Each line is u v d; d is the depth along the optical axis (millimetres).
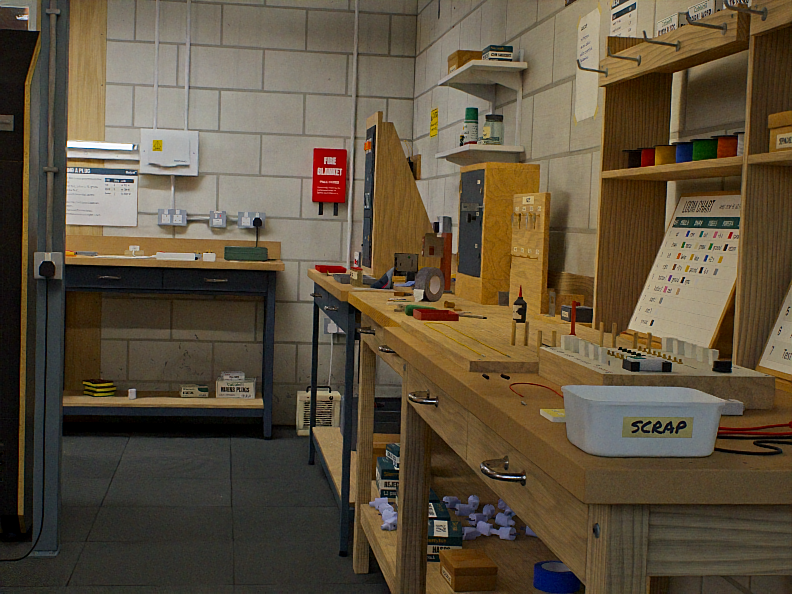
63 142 3864
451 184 5395
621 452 1225
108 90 6302
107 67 6293
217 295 6455
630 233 2693
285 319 6518
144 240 6362
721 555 1256
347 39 6463
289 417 6557
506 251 3485
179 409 6022
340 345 6572
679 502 1184
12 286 3958
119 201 6342
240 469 5362
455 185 5300
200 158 6394
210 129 6392
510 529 3439
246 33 6383
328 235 6521
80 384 6383
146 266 5900
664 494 1181
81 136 6296
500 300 3490
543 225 3053
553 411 1474
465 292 3712
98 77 6289
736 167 2033
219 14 6357
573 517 1337
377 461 4317
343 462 4008
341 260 6542
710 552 1254
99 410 5966
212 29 6357
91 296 6360
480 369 1896
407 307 2917
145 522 4387
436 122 5808
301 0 6414
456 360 1999
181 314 6434
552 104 3752
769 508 1261
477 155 4138
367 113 6505
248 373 6509
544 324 2642
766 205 1937
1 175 3929
